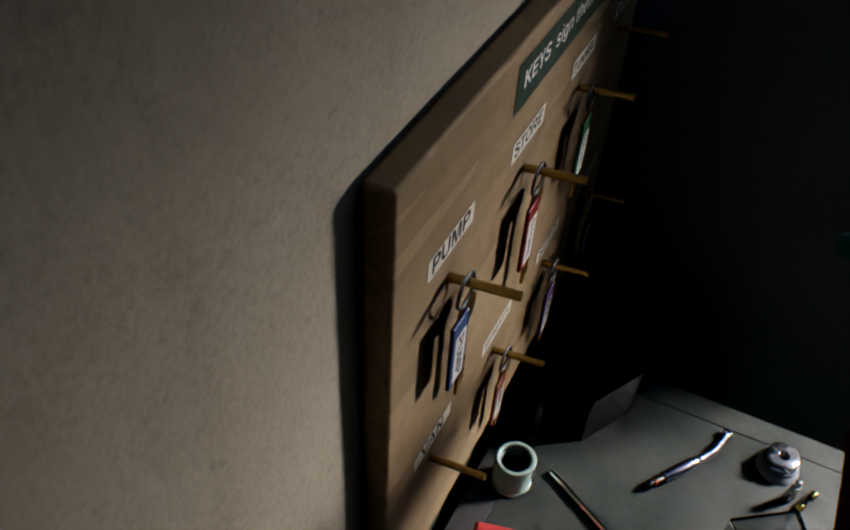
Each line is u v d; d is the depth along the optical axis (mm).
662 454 922
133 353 245
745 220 965
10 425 202
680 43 864
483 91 411
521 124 503
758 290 1020
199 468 312
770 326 1046
